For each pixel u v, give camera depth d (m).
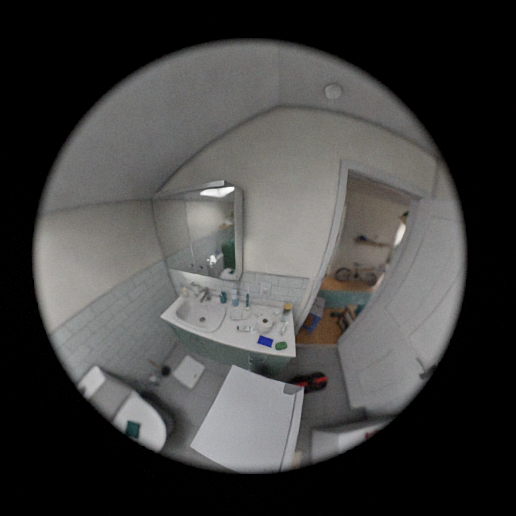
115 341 0.499
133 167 0.400
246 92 0.272
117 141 0.212
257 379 0.461
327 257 0.712
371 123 0.283
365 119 0.282
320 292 2.294
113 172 0.327
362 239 2.060
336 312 1.712
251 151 0.558
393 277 0.617
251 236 0.791
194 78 0.147
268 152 0.543
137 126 0.217
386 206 1.718
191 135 0.433
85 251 0.367
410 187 0.342
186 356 1.093
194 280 1.106
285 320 0.834
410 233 0.484
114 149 0.232
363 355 0.695
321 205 0.604
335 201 0.571
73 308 0.265
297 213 0.661
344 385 0.696
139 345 0.710
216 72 0.149
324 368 0.945
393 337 0.462
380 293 0.757
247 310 0.959
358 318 0.991
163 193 0.601
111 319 0.511
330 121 0.368
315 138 0.444
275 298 0.966
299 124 0.426
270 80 0.219
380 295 0.758
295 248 0.756
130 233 0.691
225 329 0.775
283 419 0.263
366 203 1.872
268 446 0.155
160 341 0.976
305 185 0.580
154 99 0.158
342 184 0.508
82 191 0.248
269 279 0.896
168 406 0.531
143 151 0.353
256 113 0.424
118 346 0.511
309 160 0.512
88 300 0.371
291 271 0.833
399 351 0.361
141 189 0.617
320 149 0.466
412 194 0.365
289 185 0.603
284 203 0.654
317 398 0.656
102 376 0.251
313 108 0.354
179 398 0.637
